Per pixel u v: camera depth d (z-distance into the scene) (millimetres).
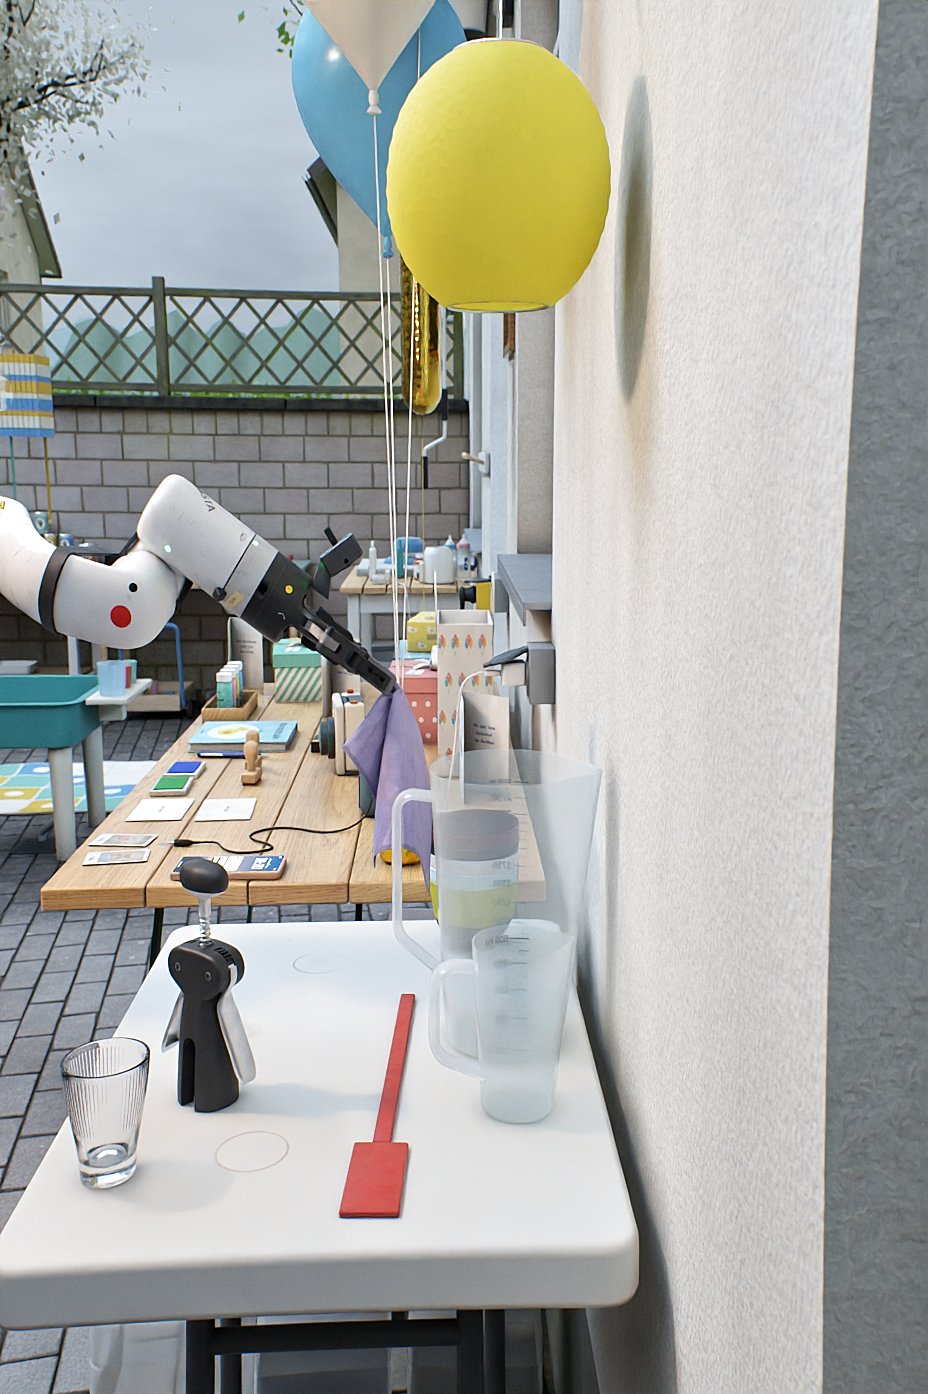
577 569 1602
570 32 1697
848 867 575
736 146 759
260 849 1871
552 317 2780
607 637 1318
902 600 559
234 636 3141
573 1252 990
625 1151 1225
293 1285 986
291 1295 987
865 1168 596
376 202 1751
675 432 940
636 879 1134
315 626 1339
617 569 1243
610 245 1298
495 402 4230
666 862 983
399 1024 1341
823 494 583
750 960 723
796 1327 649
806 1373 634
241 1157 1111
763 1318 714
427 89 1091
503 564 2593
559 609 1843
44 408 5193
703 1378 881
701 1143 868
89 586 1289
